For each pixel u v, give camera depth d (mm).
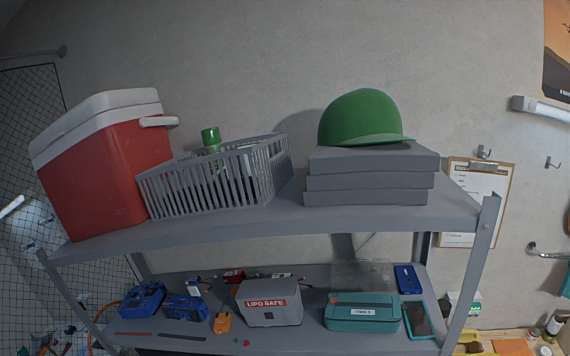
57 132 329
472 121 586
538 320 1087
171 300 770
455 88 531
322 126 457
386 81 545
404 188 411
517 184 687
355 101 399
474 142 626
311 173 400
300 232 429
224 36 457
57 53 336
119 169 430
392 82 545
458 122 595
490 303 1038
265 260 971
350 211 419
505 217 772
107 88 503
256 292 649
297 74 545
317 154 405
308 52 502
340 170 396
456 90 534
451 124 603
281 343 672
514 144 604
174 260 991
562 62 388
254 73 540
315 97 589
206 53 487
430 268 946
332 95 583
